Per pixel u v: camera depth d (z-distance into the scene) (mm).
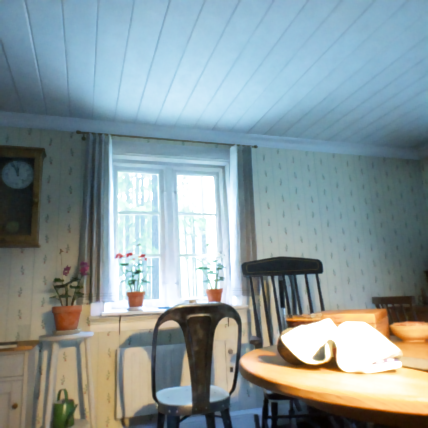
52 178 2594
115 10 1695
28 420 2084
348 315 928
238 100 2524
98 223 2560
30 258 2446
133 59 2044
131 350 2434
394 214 3396
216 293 2655
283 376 699
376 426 2556
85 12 1699
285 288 2549
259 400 2682
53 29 1796
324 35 1922
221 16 1760
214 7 1703
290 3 1700
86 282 2439
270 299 2871
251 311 2806
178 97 2451
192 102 2522
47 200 2553
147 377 2428
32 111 2545
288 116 2783
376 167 3452
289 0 1682
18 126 2594
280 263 2650
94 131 2742
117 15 1725
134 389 2390
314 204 3170
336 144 3303
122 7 1679
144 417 2441
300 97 2521
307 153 3262
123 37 1871
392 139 3296
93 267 2435
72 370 2378
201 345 1702
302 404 2757
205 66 2141
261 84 2345
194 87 2351
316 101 2582
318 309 2971
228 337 2714
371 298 3136
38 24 1760
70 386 2356
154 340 1669
